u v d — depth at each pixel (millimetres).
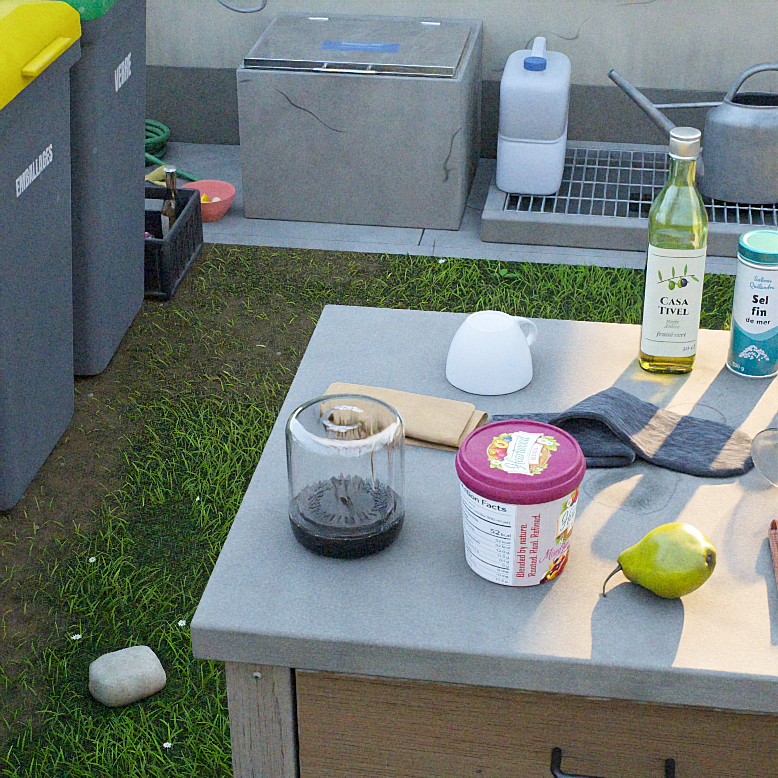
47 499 3141
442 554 1504
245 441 3312
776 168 4101
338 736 1495
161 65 4621
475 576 1474
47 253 3043
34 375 3071
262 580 1470
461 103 4022
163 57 4608
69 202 3125
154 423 3385
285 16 4429
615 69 4427
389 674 1409
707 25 4329
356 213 4198
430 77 3999
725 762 1442
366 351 1842
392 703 1466
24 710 2613
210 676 2673
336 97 4052
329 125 4091
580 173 4457
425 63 4060
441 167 4101
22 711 2611
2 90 2653
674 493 1589
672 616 1422
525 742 1465
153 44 4593
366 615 1425
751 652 1378
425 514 1560
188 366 3595
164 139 4556
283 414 1723
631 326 1892
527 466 1424
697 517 1553
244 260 4064
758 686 1356
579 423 1678
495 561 1449
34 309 3018
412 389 1767
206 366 3595
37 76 2811
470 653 1385
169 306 3848
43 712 2609
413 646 1391
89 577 2922
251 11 4397
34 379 3074
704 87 4413
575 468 1420
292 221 4238
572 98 4483
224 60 4585
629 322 3760
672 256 1719
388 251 4100
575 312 3779
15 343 2944
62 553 2987
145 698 2638
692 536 1419
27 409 3060
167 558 2973
